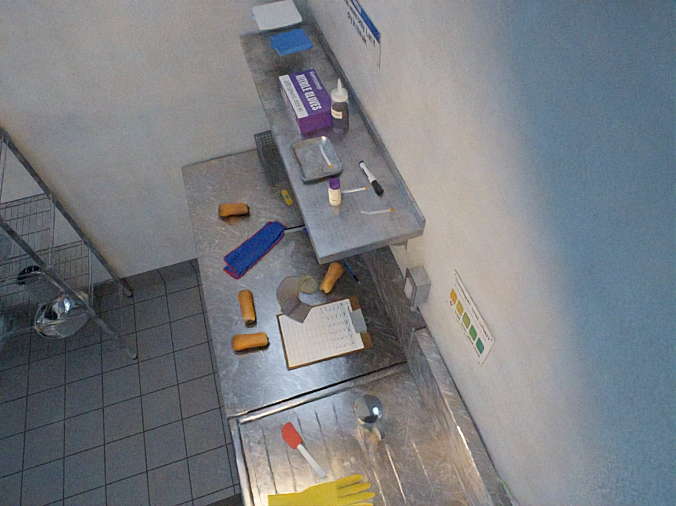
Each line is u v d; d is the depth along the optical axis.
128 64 1.859
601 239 0.629
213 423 2.479
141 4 1.706
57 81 1.826
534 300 0.835
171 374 2.641
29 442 2.454
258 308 1.826
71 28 1.697
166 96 2.014
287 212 2.097
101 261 2.604
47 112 1.909
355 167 1.418
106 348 2.744
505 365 1.025
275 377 1.666
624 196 0.570
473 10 0.771
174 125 2.136
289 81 1.572
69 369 2.677
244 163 2.282
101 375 2.651
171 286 2.971
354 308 1.808
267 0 1.832
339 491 1.455
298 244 1.995
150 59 1.871
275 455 1.531
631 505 0.725
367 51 1.339
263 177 2.225
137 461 2.384
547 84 0.648
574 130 0.621
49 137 1.996
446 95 0.946
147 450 2.413
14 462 2.400
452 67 0.891
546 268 0.772
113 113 2.000
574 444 0.838
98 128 2.033
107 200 2.350
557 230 0.716
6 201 2.175
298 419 1.592
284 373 1.674
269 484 1.483
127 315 2.863
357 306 1.813
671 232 0.519
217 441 2.427
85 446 2.434
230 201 2.146
